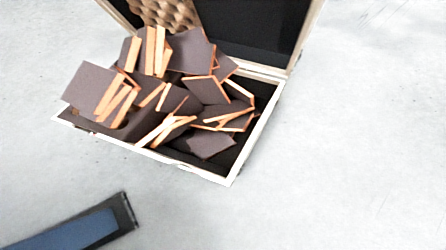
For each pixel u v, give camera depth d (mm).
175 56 333
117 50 624
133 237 372
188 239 369
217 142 408
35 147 467
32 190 419
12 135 484
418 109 495
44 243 257
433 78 542
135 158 448
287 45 340
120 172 433
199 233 373
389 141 455
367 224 374
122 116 305
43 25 694
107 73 270
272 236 368
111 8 330
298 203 395
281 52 369
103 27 682
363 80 544
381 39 622
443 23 653
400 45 607
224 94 389
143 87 337
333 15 687
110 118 295
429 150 443
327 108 502
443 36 623
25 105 527
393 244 358
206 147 403
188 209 394
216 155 432
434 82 535
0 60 613
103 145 466
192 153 436
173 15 347
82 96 275
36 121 502
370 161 433
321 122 483
